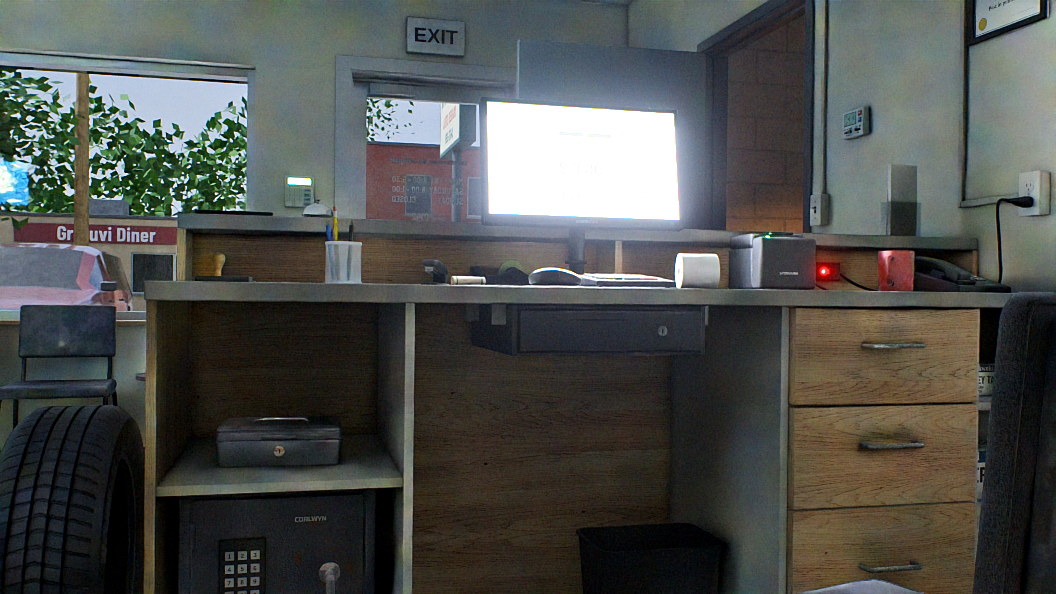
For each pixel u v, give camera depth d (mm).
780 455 1967
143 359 4746
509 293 1786
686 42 4572
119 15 4704
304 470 1839
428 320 2370
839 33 3284
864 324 1993
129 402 4731
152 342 1654
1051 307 829
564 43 4175
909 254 2135
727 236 2413
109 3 4692
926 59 2829
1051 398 801
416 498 2366
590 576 2174
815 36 3436
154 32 4746
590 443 2481
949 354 2047
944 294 2031
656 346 1861
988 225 2570
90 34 4671
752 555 2081
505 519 2425
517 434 2431
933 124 2795
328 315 2307
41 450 1698
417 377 2364
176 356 1940
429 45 5057
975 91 2624
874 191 3077
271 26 4889
